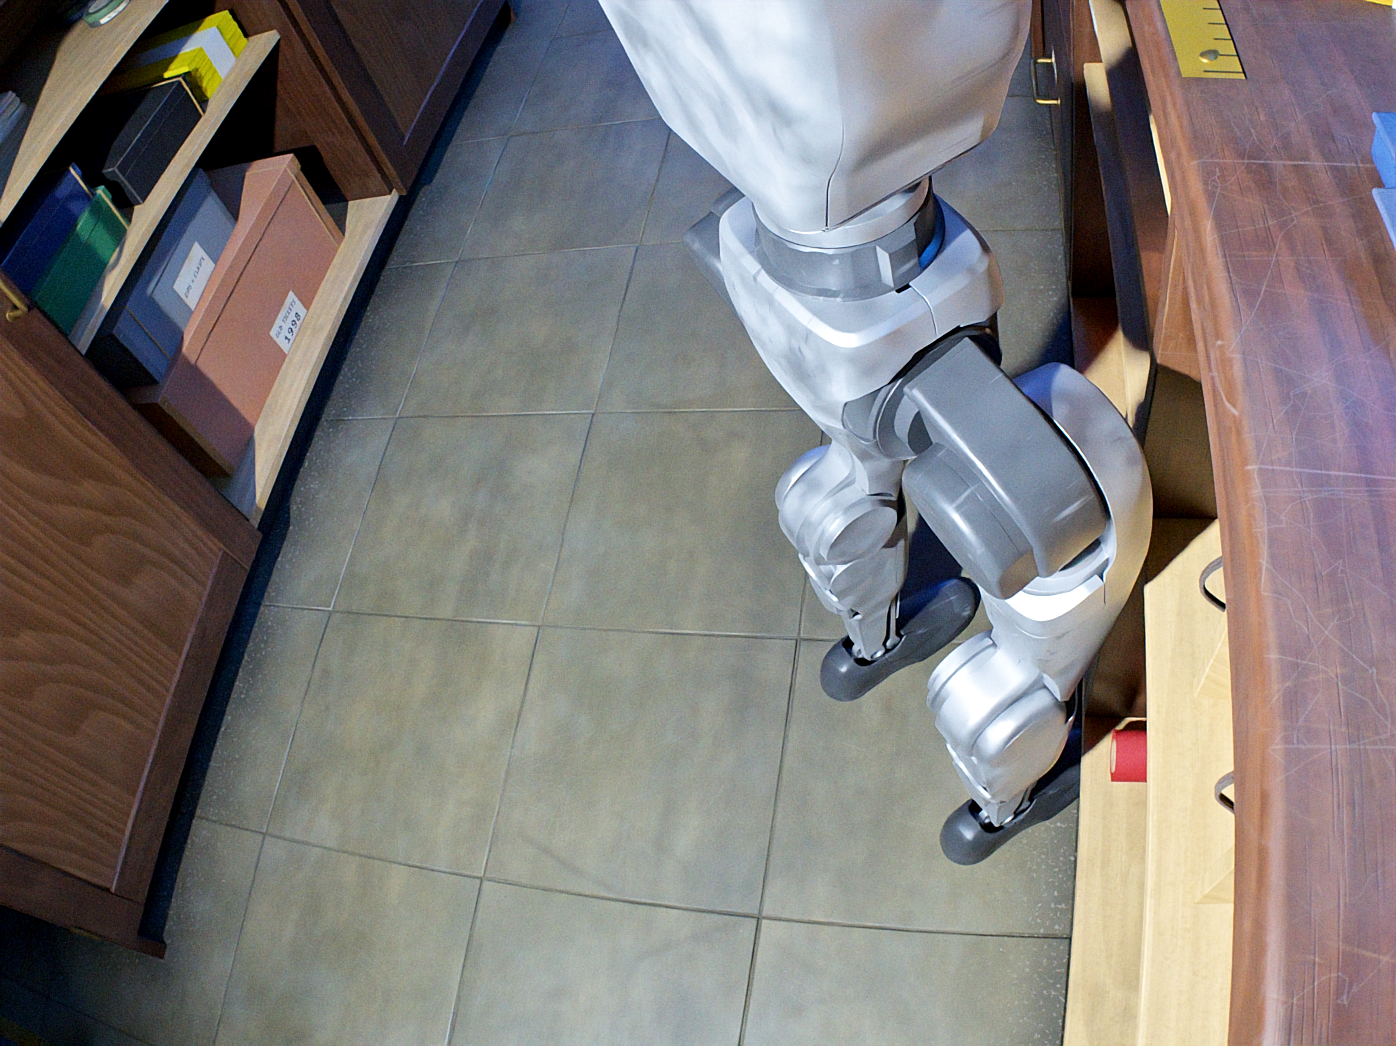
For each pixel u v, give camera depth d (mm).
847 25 304
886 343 484
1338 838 181
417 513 1492
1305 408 234
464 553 1433
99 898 1080
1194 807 571
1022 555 499
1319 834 183
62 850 1041
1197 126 293
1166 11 326
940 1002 983
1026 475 488
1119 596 629
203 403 1419
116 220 1225
